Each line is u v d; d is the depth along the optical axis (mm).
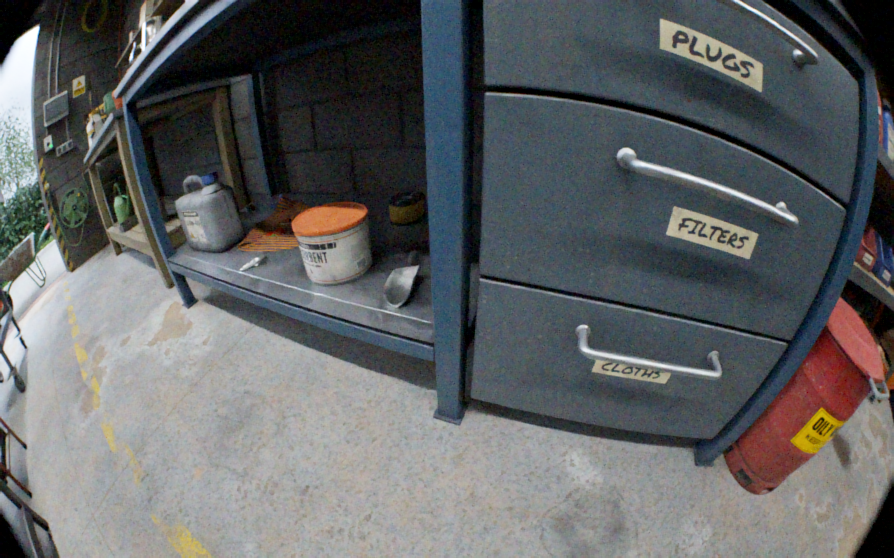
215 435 539
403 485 494
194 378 669
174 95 786
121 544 221
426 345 510
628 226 293
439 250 393
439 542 403
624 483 452
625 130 241
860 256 208
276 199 1207
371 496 473
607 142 256
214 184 724
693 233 262
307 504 447
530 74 246
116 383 595
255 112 1022
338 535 404
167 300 979
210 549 320
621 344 376
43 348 610
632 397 419
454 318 448
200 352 753
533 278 375
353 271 640
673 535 331
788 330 242
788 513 216
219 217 756
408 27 689
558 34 212
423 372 723
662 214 269
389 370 729
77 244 1355
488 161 315
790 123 133
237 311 920
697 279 285
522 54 237
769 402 298
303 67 918
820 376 205
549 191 309
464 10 226
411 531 420
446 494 479
